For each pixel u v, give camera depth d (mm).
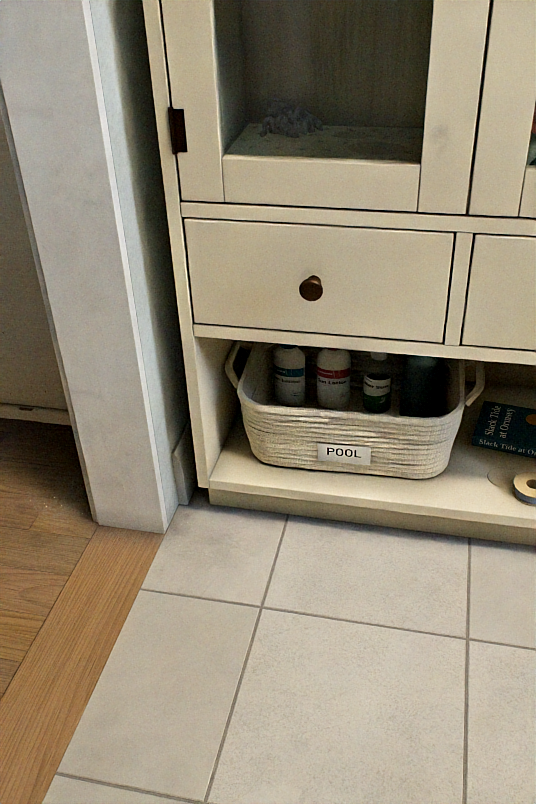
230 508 1369
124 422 1197
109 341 1114
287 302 1072
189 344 1147
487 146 898
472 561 1249
